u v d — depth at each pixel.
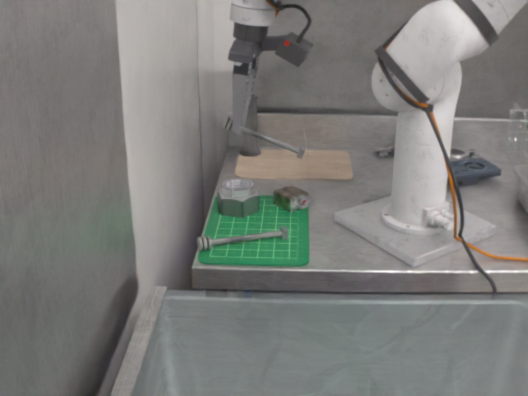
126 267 0.903
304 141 1.572
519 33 1.470
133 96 0.936
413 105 0.986
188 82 1.402
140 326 0.829
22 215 0.546
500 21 0.939
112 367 0.839
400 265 1.065
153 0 1.037
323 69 1.537
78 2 0.669
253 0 1.070
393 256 1.093
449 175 0.999
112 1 0.796
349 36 1.502
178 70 1.282
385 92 1.004
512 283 1.047
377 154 1.523
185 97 1.371
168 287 1.222
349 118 1.543
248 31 1.101
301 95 1.566
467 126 1.533
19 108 0.533
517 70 1.506
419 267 1.058
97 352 0.763
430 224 1.125
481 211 1.248
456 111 1.558
